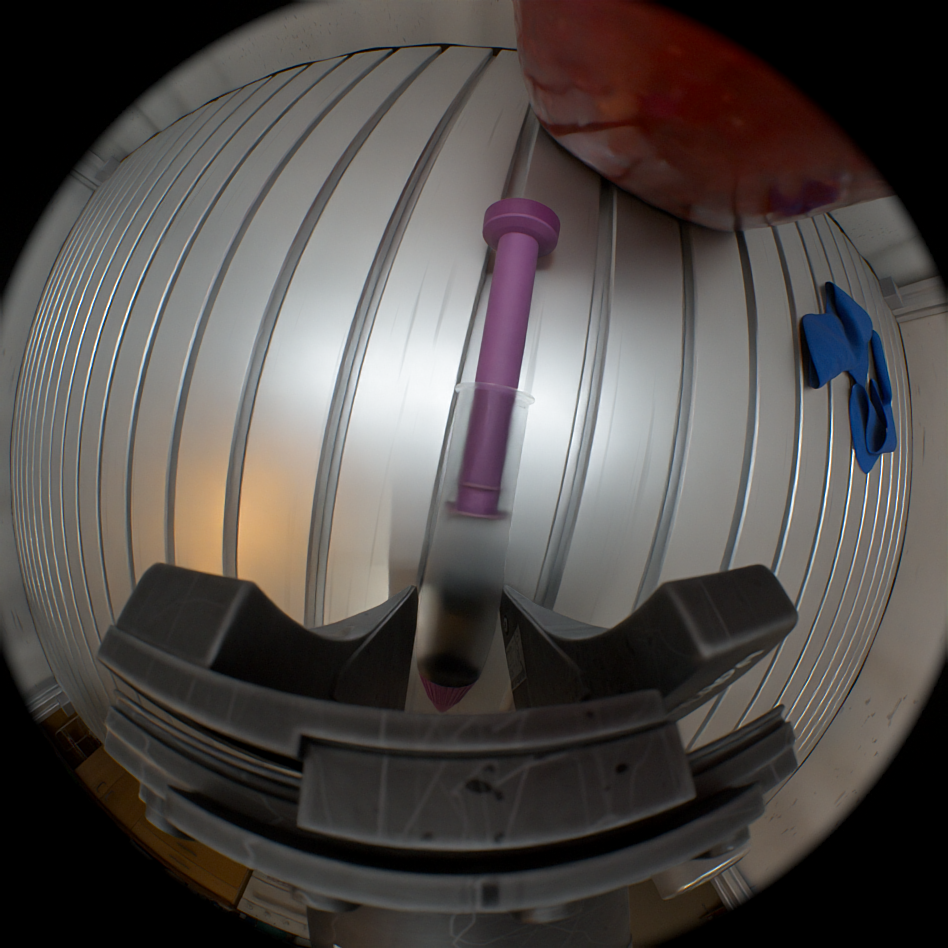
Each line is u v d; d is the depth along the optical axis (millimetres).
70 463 132
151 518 139
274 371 138
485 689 149
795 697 163
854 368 143
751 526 150
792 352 146
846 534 155
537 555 146
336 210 134
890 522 161
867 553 163
